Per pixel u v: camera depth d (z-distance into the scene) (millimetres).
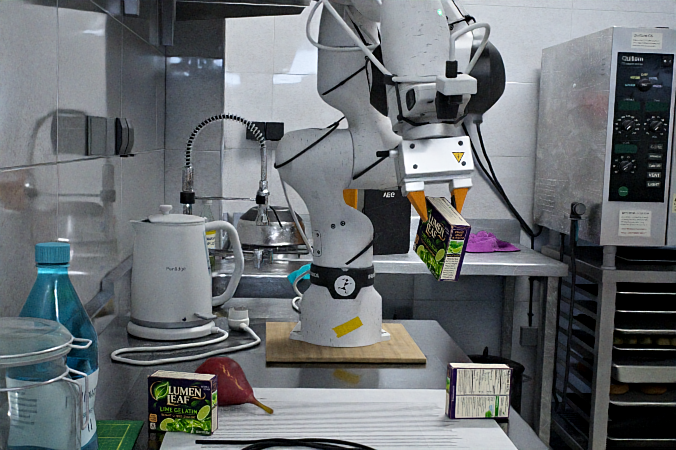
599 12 3509
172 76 2797
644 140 2767
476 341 3617
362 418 1177
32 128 1266
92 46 1668
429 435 1117
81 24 1569
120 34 1968
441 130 1022
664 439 2909
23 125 1220
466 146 1030
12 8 1157
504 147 3539
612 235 2794
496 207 3563
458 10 1217
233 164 3466
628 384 3182
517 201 3567
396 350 1526
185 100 2808
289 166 1506
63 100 1447
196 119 2817
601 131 2799
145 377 1345
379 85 1105
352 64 1507
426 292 3579
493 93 1136
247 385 1198
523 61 3507
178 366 1414
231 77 3269
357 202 3363
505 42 3494
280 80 3445
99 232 1778
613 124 2754
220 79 2809
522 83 3517
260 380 1348
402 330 1687
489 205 3560
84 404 861
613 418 3042
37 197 1302
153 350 1508
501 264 2952
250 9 2757
